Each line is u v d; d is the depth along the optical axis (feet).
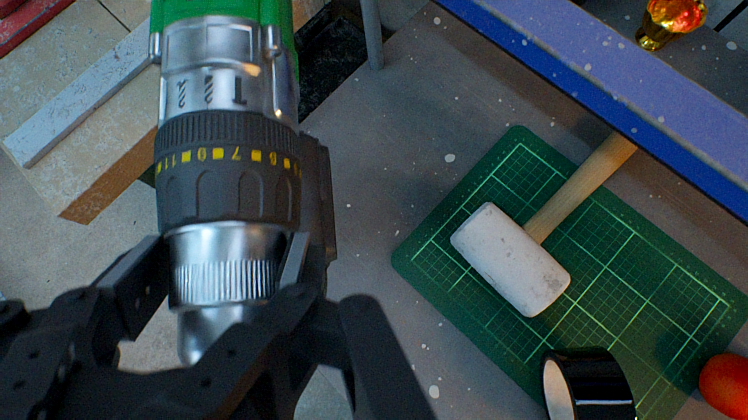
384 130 1.594
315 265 0.469
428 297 1.408
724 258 1.365
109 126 1.324
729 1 1.650
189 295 0.448
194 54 0.487
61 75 1.394
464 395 1.328
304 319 0.365
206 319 0.447
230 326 0.323
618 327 1.331
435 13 1.712
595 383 1.050
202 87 0.484
